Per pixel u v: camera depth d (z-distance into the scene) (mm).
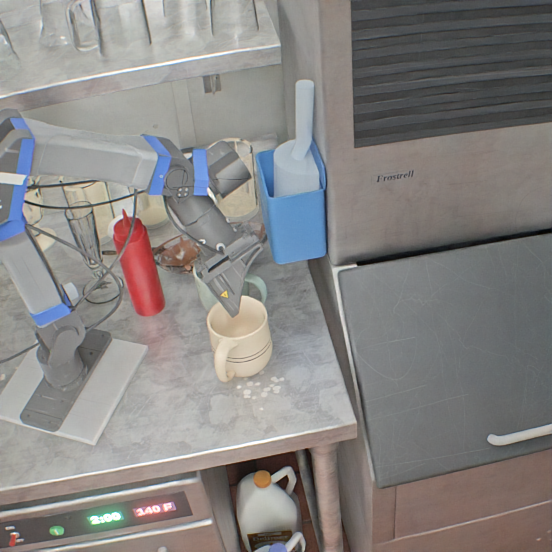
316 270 1451
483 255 1259
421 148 1120
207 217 1103
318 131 1118
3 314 1302
